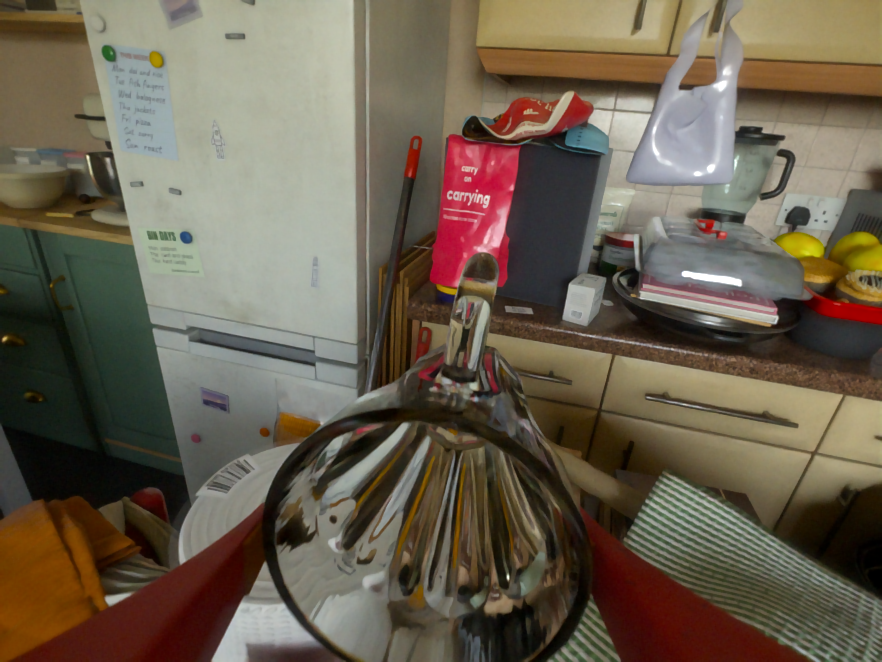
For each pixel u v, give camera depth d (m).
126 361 1.492
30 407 1.714
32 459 1.672
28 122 1.746
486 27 0.966
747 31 0.860
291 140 0.831
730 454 0.901
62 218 1.355
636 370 0.882
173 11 0.792
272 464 0.346
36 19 1.331
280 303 0.981
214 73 0.818
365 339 1.034
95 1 0.822
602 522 0.534
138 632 0.074
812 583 0.354
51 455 1.698
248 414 1.140
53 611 0.403
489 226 0.877
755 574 0.359
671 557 0.391
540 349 0.917
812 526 0.916
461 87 1.313
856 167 1.147
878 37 0.818
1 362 1.652
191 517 0.297
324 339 0.991
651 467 0.957
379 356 0.935
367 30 0.783
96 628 0.075
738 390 0.847
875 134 1.112
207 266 0.992
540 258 0.922
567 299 0.869
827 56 0.848
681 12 0.878
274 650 0.261
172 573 0.091
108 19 0.829
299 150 0.834
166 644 0.074
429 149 1.230
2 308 1.531
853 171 1.153
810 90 0.893
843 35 0.828
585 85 1.227
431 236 1.315
